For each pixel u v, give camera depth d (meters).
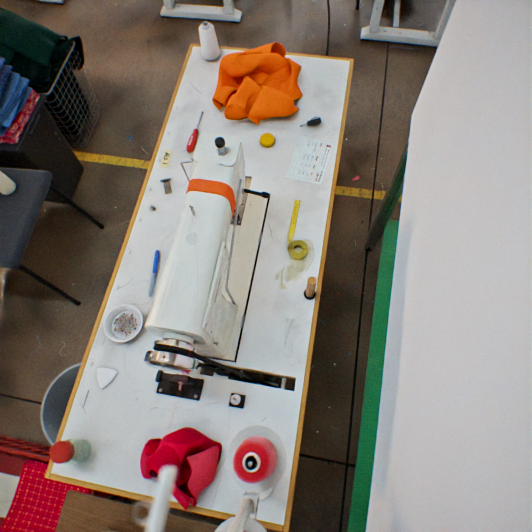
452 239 0.589
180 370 0.721
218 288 0.800
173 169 1.162
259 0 2.515
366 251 1.861
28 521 1.437
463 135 0.628
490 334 0.414
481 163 0.528
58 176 1.885
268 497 0.848
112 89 2.289
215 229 0.793
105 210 1.998
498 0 0.573
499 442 0.356
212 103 1.246
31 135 1.652
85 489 1.465
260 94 1.160
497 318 0.406
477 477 0.384
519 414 0.333
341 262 1.846
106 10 2.544
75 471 0.881
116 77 2.322
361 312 1.756
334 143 1.173
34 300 1.839
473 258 0.497
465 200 0.565
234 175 0.856
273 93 1.157
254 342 0.968
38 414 1.655
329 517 1.481
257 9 2.485
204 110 1.237
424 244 0.740
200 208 0.808
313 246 1.056
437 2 2.450
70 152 1.946
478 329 0.446
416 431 0.593
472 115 0.600
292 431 0.893
